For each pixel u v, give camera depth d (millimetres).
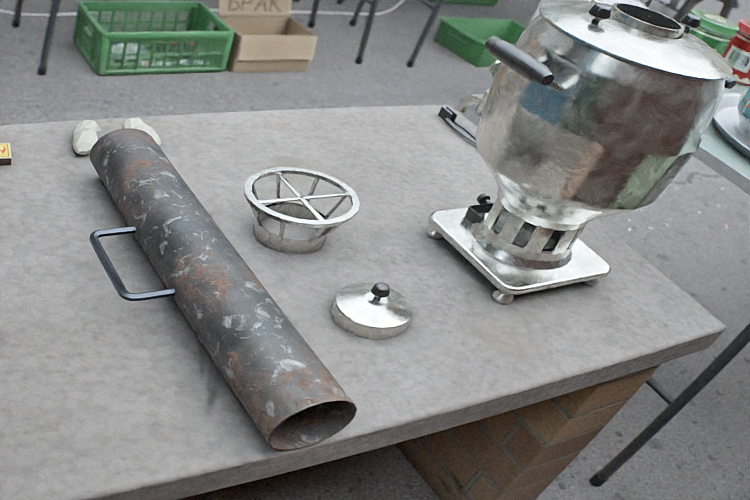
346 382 761
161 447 646
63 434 631
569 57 740
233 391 685
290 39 2553
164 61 2403
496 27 3381
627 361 896
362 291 841
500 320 895
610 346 900
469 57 3112
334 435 702
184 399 696
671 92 728
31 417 636
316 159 1101
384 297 820
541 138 785
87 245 839
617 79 725
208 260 753
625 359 891
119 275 812
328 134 1170
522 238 986
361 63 2845
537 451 1114
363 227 988
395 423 733
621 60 716
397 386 772
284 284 863
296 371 658
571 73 742
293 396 638
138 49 2329
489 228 948
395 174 1116
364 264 925
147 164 864
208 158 1041
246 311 706
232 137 1100
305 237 943
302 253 916
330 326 823
